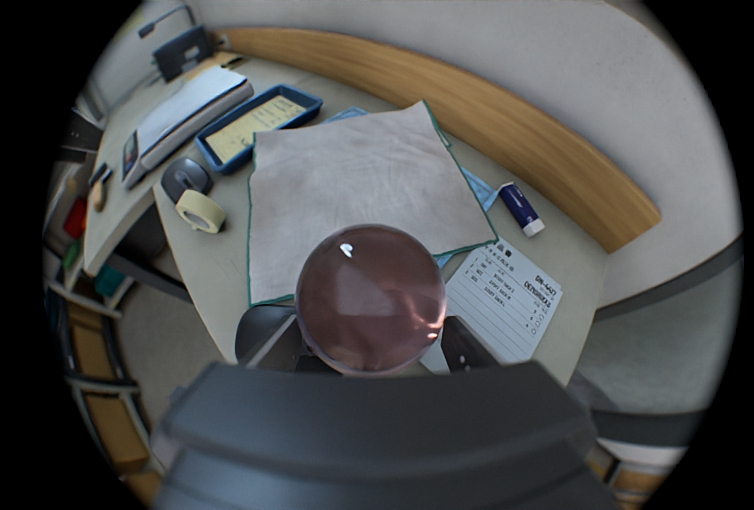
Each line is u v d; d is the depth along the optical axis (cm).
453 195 24.0
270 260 20.4
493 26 16.8
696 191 10.5
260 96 30.6
